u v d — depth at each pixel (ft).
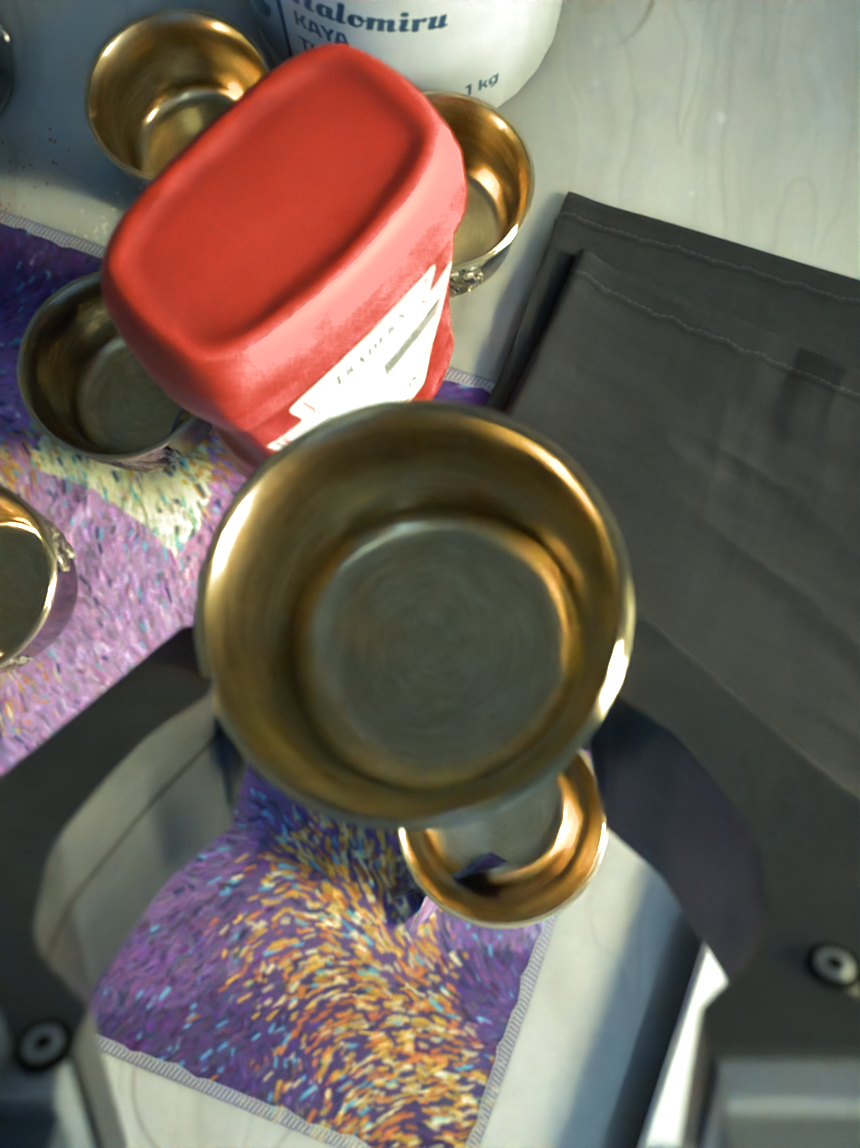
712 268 1.204
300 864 1.115
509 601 0.591
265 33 1.175
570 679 0.565
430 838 1.098
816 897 0.344
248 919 1.108
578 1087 1.084
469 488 0.565
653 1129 1.022
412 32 1.033
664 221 1.214
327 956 1.101
